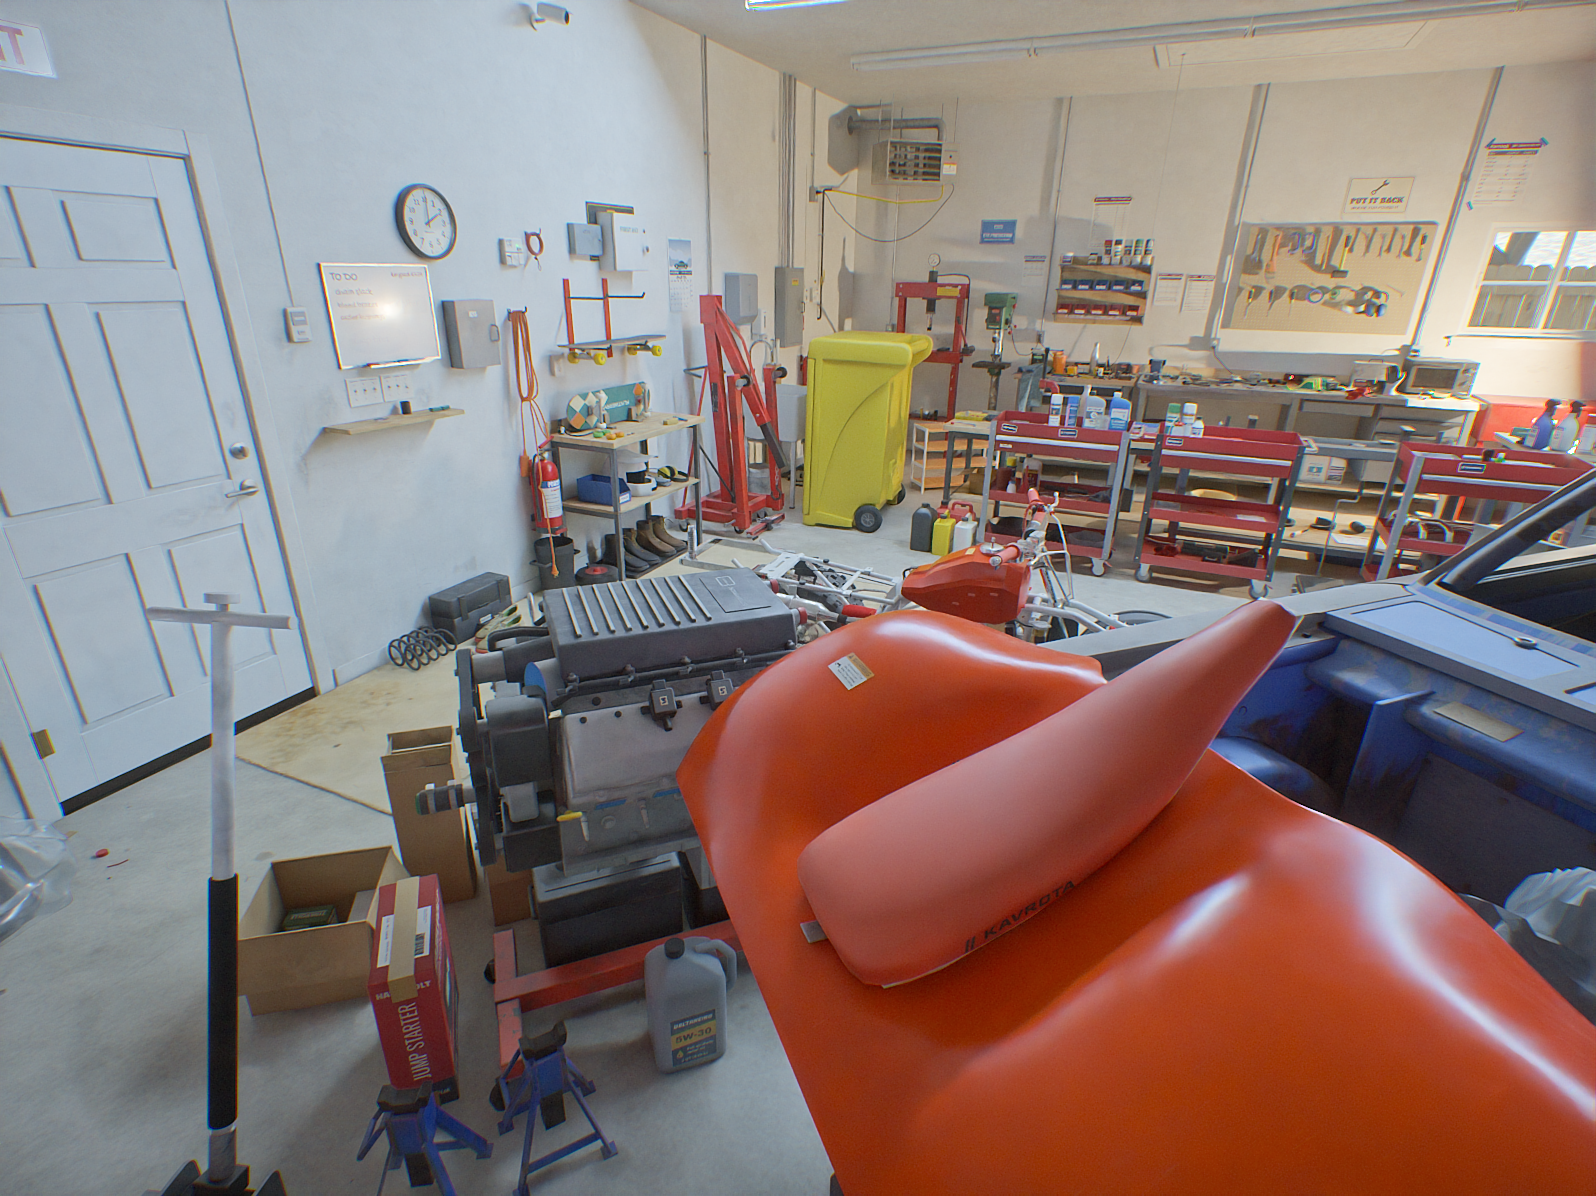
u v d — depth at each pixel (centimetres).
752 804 121.1
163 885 245.4
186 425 288.1
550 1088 166.6
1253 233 663.0
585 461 486.5
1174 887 89.9
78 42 244.8
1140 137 674.5
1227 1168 63.4
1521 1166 59.1
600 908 202.3
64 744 271.9
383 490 364.1
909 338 587.1
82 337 257.4
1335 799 158.1
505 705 147.2
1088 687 120.9
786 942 99.7
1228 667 102.2
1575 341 605.2
